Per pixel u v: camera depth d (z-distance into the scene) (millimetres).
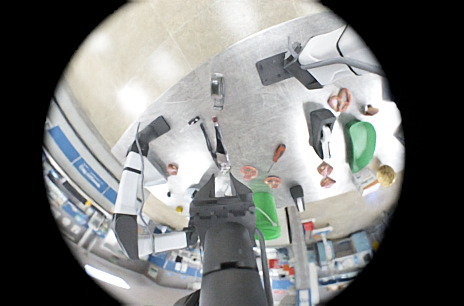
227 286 60
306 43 124
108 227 2904
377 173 340
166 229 4238
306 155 397
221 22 706
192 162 527
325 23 150
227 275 68
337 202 1803
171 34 800
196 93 340
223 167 484
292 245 1143
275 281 3421
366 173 346
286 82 274
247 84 300
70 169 1204
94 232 2508
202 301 54
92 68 1023
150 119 426
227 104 346
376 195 1494
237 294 53
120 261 2797
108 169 1869
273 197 567
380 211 1811
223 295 53
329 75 112
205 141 445
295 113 320
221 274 70
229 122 382
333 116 242
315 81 150
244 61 264
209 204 130
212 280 67
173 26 749
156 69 1033
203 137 436
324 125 287
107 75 1095
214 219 126
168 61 973
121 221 224
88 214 2562
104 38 771
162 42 852
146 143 377
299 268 868
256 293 55
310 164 417
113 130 1710
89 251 2071
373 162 333
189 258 4364
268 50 235
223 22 704
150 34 796
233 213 131
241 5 587
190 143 464
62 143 1127
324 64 94
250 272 72
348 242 2819
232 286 59
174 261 3497
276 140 388
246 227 132
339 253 2732
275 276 3456
